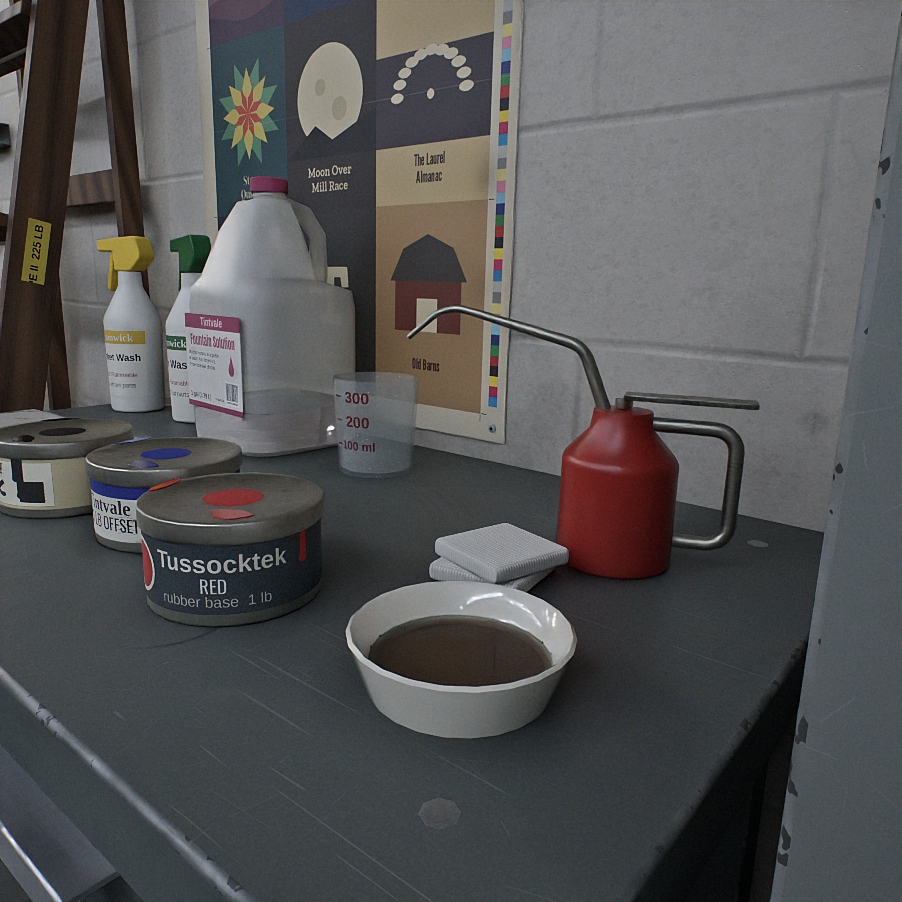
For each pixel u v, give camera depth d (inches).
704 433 18.49
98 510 19.76
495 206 28.98
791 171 22.10
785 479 23.60
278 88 36.13
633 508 18.18
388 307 33.60
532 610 14.67
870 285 5.63
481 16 28.05
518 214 28.53
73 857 15.09
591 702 13.08
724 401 18.06
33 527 21.32
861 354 5.74
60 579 17.74
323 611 16.40
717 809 11.61
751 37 22.24
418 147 31.02
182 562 15.20
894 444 5.68
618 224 25.93
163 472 19.05
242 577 15.35
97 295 52.04
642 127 24.84
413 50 30.40
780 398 23.32
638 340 26.12
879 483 5.79
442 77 29.67
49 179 39.75
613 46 25.05
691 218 24.25
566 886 9.04
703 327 24.55
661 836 9.92
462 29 28.70
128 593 17.06
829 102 21.19
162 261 45.78
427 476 28.17
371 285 34.09
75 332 55.23
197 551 15.09
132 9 43.60
